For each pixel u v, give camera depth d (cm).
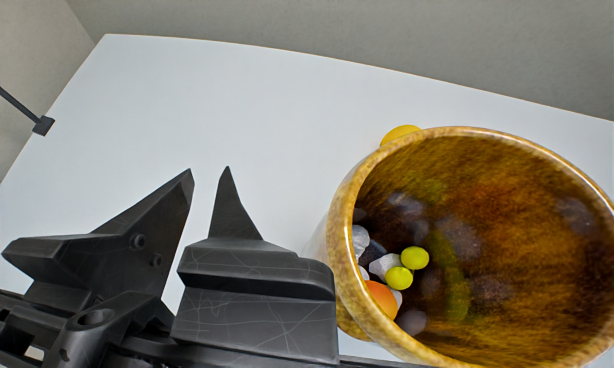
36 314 6.1
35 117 57.8
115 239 7.4
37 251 5.7
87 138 55.3
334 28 47.9
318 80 42.8
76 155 54.8
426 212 22.1
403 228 26.8
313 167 38.9
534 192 13.2
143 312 5.5
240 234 6.5
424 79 37.3
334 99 40.9
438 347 15.8
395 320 27.0
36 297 7.0
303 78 43.8
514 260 15.4
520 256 15.0
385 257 29.0
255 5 50.7
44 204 53.7
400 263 27.4
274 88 44.9
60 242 5.7
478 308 17.2
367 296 12.6
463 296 19.4
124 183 48.4
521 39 34.4
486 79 42.1
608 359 22.8
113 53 62.3
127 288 8.3
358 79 40.7
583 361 9.2
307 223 36.9
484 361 11.5
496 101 33.2
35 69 72.7
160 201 9.3
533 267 14.0
